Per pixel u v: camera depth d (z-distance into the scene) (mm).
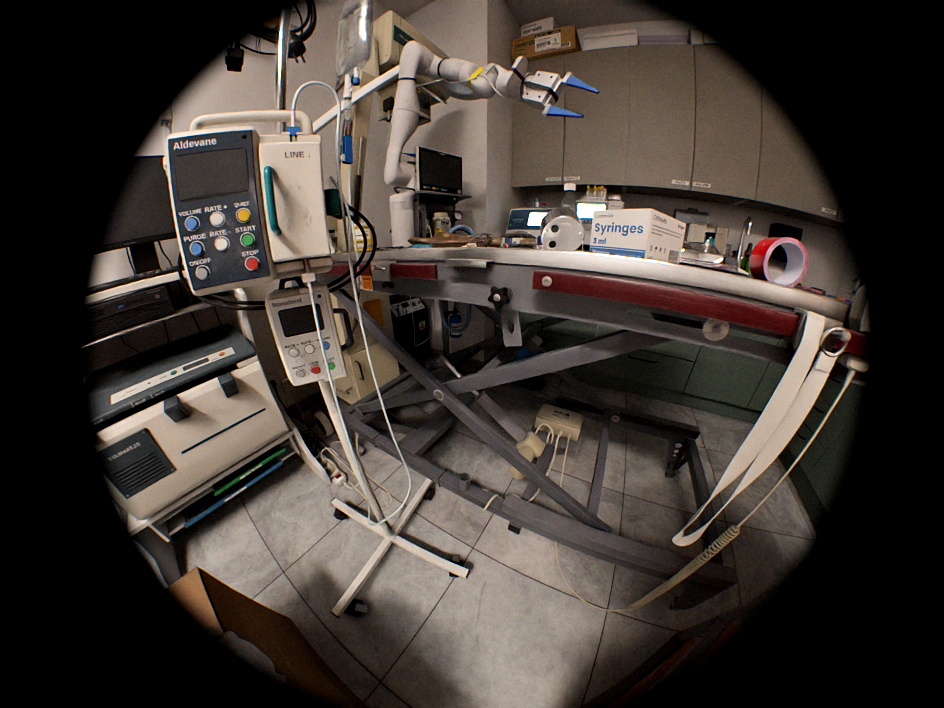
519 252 362
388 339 667
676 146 1045
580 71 1096
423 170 1093
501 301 374
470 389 604
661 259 340
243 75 600
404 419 1199
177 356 555
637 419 969
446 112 1293
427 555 648
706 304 230
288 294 280
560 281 316
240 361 641
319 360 329
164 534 431
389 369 1324
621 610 504
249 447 685
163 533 429
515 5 970
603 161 1303
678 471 912
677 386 1381
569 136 1333
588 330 1583
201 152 130
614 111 1129
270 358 1177
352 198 876
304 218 212
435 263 454
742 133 805
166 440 441
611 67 999
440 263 448
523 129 1450
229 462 623
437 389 632
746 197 943
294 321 291
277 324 279
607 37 920
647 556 434
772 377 1021
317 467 898
